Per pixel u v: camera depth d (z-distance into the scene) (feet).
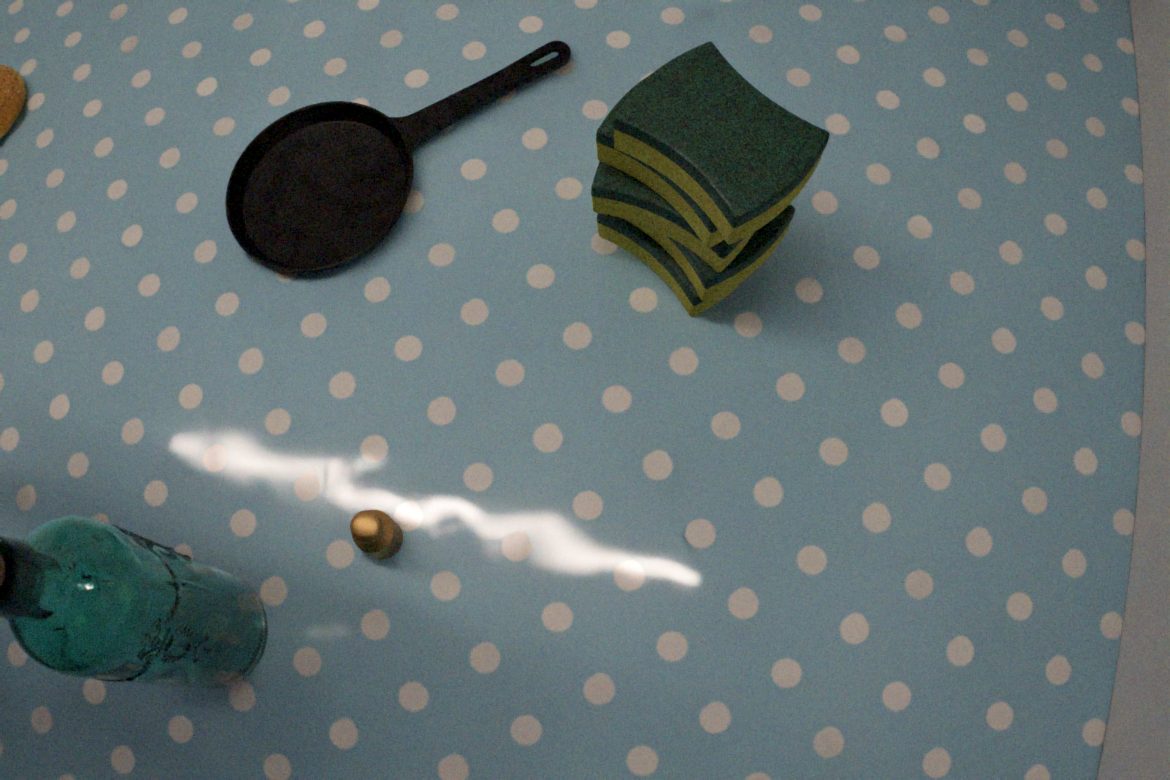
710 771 1.499
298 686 1.562
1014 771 1.470
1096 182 1.858
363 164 1.904
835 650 1.559
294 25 2.056
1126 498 1.625
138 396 1.753
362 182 1.889
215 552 1.645
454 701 1.550
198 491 1.685
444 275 1.817
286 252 1.841
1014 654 1.540
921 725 1.508
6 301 1.841
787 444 1.685
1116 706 1.470
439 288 1.808
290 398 1.742
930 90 1.941
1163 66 1.799
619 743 1.520
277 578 1.628
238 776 1.507
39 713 1.542
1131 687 1.437
